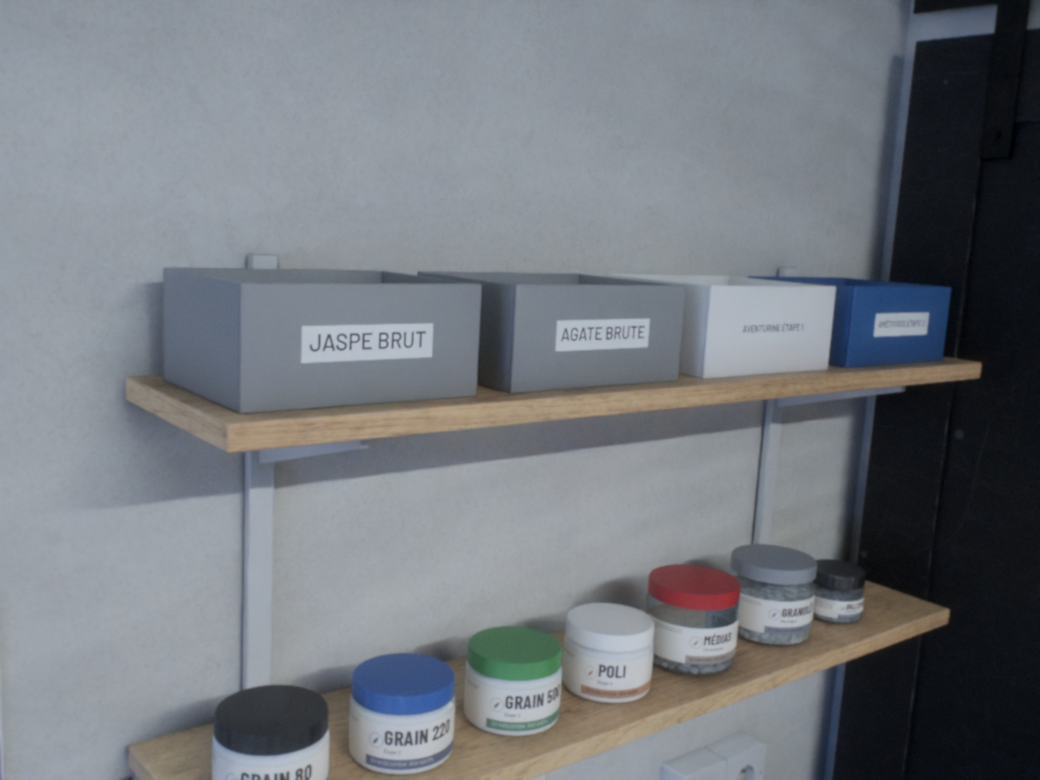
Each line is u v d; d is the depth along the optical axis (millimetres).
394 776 861
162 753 876
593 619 1040
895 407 1431
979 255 1333
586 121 1112
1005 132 1284
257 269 854
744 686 1078
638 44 1140
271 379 719
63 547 843
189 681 932
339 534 1004
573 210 1121
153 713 915
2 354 791
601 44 1108
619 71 1129
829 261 1420
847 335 1142
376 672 893
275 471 951
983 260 1329
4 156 770
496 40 1024
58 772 871
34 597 836
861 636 1220
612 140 1139
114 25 803
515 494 1136
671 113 1188
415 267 1009
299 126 911
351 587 1023
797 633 1177
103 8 796
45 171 789
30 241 791
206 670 940
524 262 1091
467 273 986
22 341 799
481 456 1098
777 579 1162
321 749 808
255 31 872
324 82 918
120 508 867
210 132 863
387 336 771
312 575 993
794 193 1349
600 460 1209
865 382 1125
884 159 1461
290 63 896
